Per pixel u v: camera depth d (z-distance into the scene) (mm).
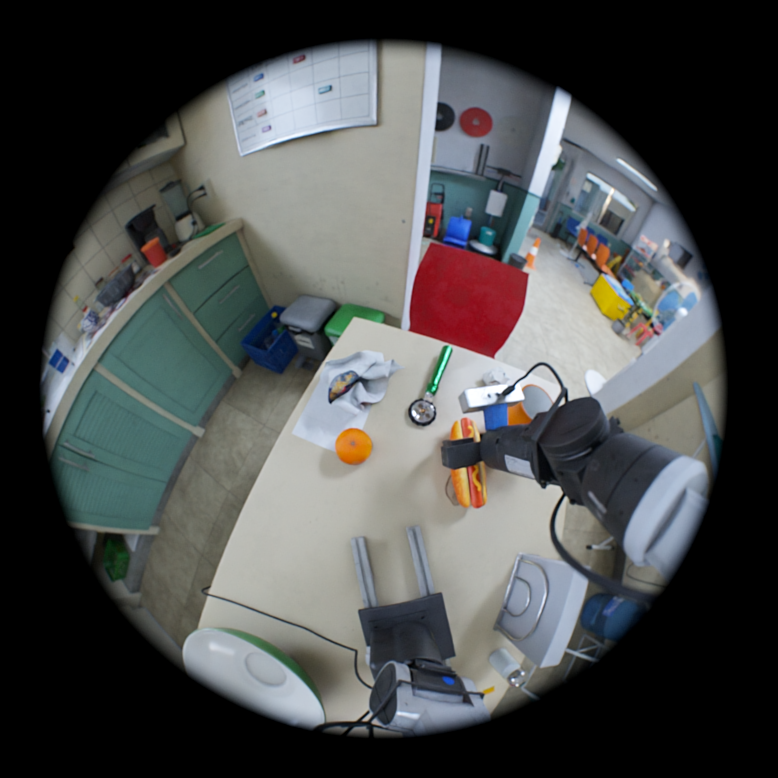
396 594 228
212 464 975
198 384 955
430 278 706
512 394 238
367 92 252
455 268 655
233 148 429
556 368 1385
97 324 369
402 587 234
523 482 313
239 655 124
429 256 643
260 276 1160
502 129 1100
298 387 1259
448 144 1540
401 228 682
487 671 131
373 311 1039
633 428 886
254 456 1024
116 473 459
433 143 476
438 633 174
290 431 361
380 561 256
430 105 301
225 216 781
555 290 2080
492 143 1324
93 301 379
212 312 903
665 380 515
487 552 257
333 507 298
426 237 2556
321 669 144
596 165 1660
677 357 419
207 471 949
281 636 172
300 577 235
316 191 620
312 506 297
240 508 869
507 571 235
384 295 1005
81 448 282
